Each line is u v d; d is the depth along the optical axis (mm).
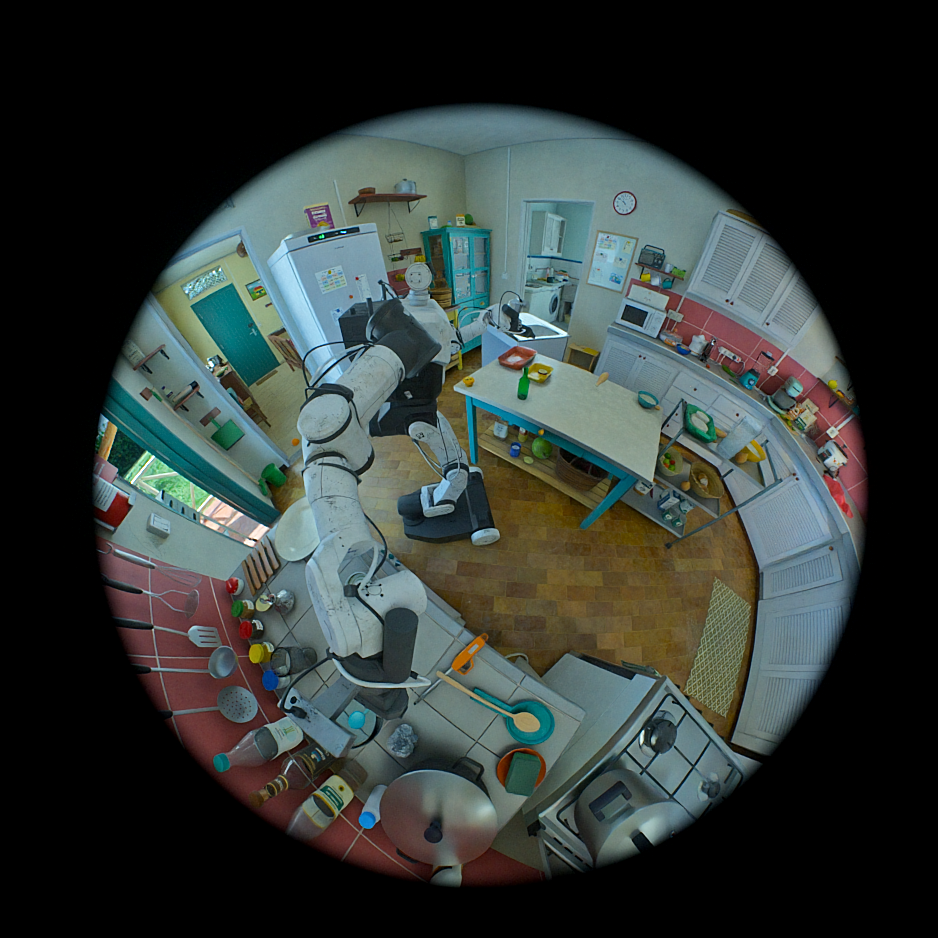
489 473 1848
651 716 360
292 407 2645
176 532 438
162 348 561
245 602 489
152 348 506
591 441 978
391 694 225
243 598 524
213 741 147
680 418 940
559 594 1321
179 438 734
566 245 3103
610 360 1933
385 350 321
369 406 316
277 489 1823
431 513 1335
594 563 1417
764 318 789
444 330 474
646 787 208
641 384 1886
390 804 211
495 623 1243
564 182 1033
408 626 181
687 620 1130
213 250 1164
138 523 285
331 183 710
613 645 1119
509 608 1290
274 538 652
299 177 533
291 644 469
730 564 1296
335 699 160
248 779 139
